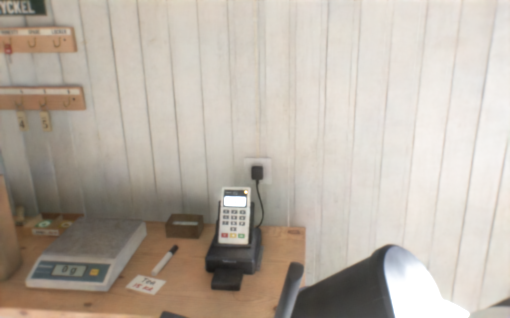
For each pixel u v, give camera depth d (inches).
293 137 50.07
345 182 51.14
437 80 45.92
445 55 45.02
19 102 51.25
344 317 16.43
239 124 50.02
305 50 46.47
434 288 17.25
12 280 43.59
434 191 50.25
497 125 46.73
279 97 48.46
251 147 50.77
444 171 49.05
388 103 47.30
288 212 53.08
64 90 50.09
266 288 41.63
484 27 43.73
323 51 46.56
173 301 40.08
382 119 48.22
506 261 51.78
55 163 54.76
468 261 52.34
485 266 52.41
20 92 50.80
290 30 46.25
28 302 40.32
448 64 45.54
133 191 54.79
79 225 49.12
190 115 50.34
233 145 51.24
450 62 45.45
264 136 50.44
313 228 53.28
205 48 47.67
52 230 51.25
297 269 13.56
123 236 46.63
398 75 46.21
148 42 48.13
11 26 49.33
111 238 46.28
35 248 49.24
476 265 52.39
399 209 51.18
